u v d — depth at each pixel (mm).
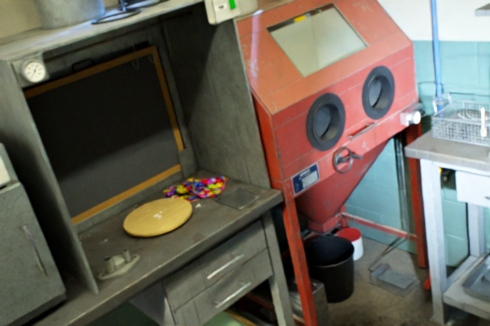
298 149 2102
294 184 2123
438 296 2464
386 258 3069
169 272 1870
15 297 1553
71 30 1694
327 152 2214
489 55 2260
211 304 2014
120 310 2477
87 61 2129
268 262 2169
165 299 1908
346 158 2240
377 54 2332
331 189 2478
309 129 2116
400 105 2479
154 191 2295
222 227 1930
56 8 1784
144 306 2115
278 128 2013
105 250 1956
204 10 1950
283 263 3123
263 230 2130
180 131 2332
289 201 2124
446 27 2350
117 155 2161
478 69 2324
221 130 2189
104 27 1591
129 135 2179
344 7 2396
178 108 2330
